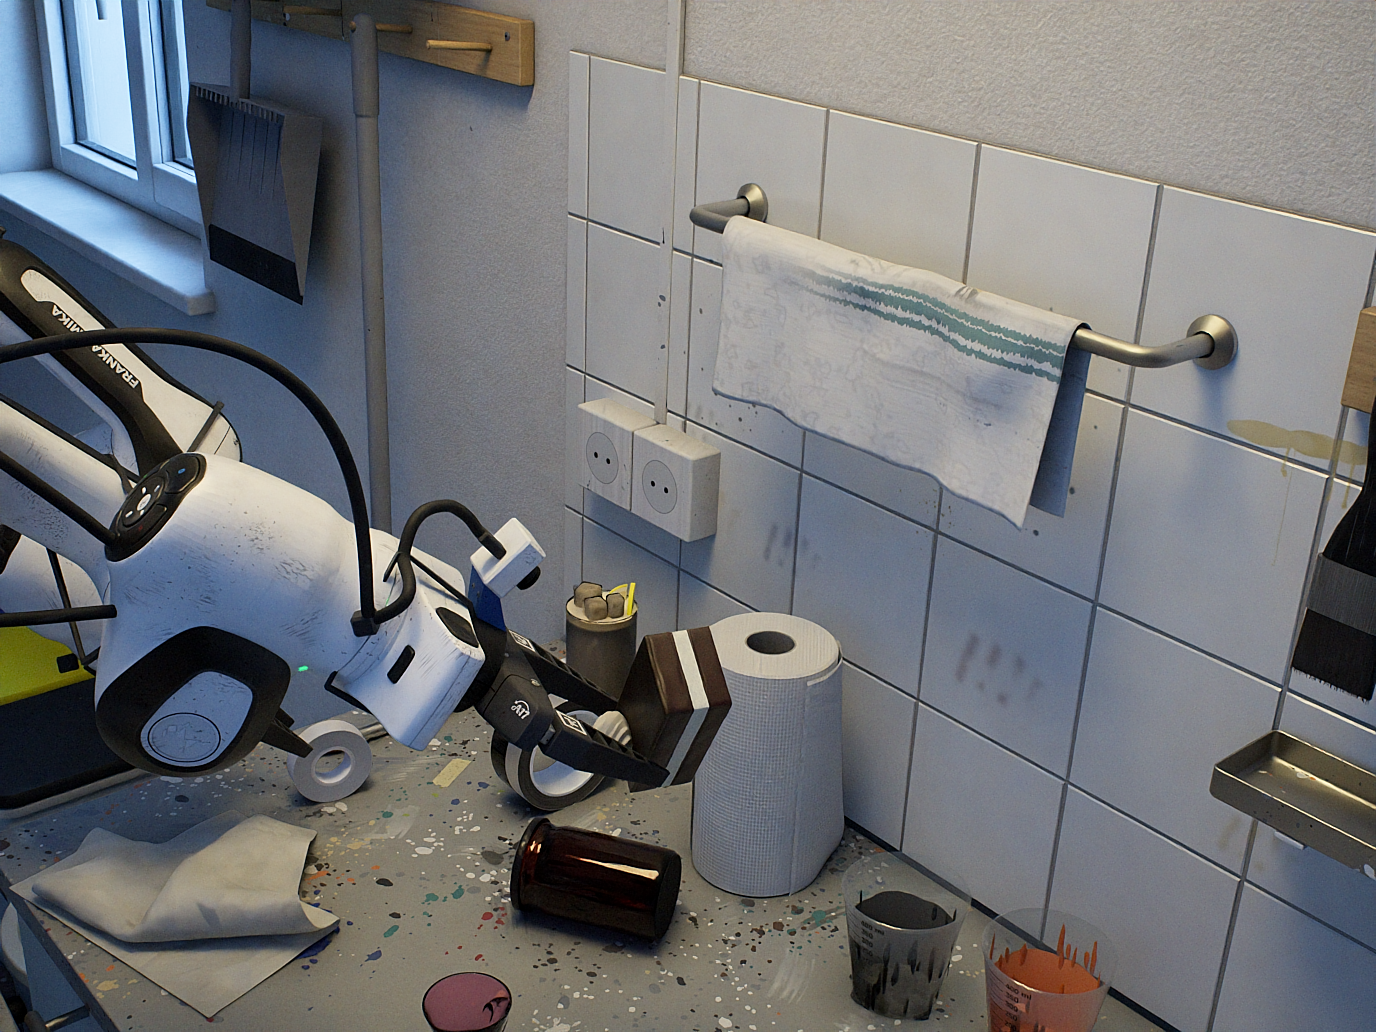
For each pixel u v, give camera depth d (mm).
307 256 1858
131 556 817
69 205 2650
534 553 912
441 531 1897
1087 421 1136
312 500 866
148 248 2425
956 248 1190
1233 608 1080
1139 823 1188
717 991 1228
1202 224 1029
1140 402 1098
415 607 871
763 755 1278
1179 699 1132
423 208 1757
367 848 1376
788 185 1309
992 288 1173
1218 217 1019
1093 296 1107
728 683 1265
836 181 1267
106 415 1185
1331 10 937
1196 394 1063
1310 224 973
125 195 2665
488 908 1309
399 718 851
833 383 1203
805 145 1284
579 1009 1204
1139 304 1080
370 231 1698
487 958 1252
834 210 1276
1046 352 1046
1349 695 1028
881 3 1195
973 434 1110
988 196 1156
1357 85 936
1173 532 1102
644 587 1598
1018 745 1261
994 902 1323
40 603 1174
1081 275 1110
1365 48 927
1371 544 931
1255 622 1069
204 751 870
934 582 1289
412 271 1807
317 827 1401
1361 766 1034
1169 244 1051
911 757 1361
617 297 1520
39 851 1354
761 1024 1196
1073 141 1095
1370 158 940
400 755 1511
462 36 1591
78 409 2778
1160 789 1163
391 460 1950
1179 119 1030
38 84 2833
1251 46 980
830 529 1369
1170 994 1202
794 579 1422
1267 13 967
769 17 1287
